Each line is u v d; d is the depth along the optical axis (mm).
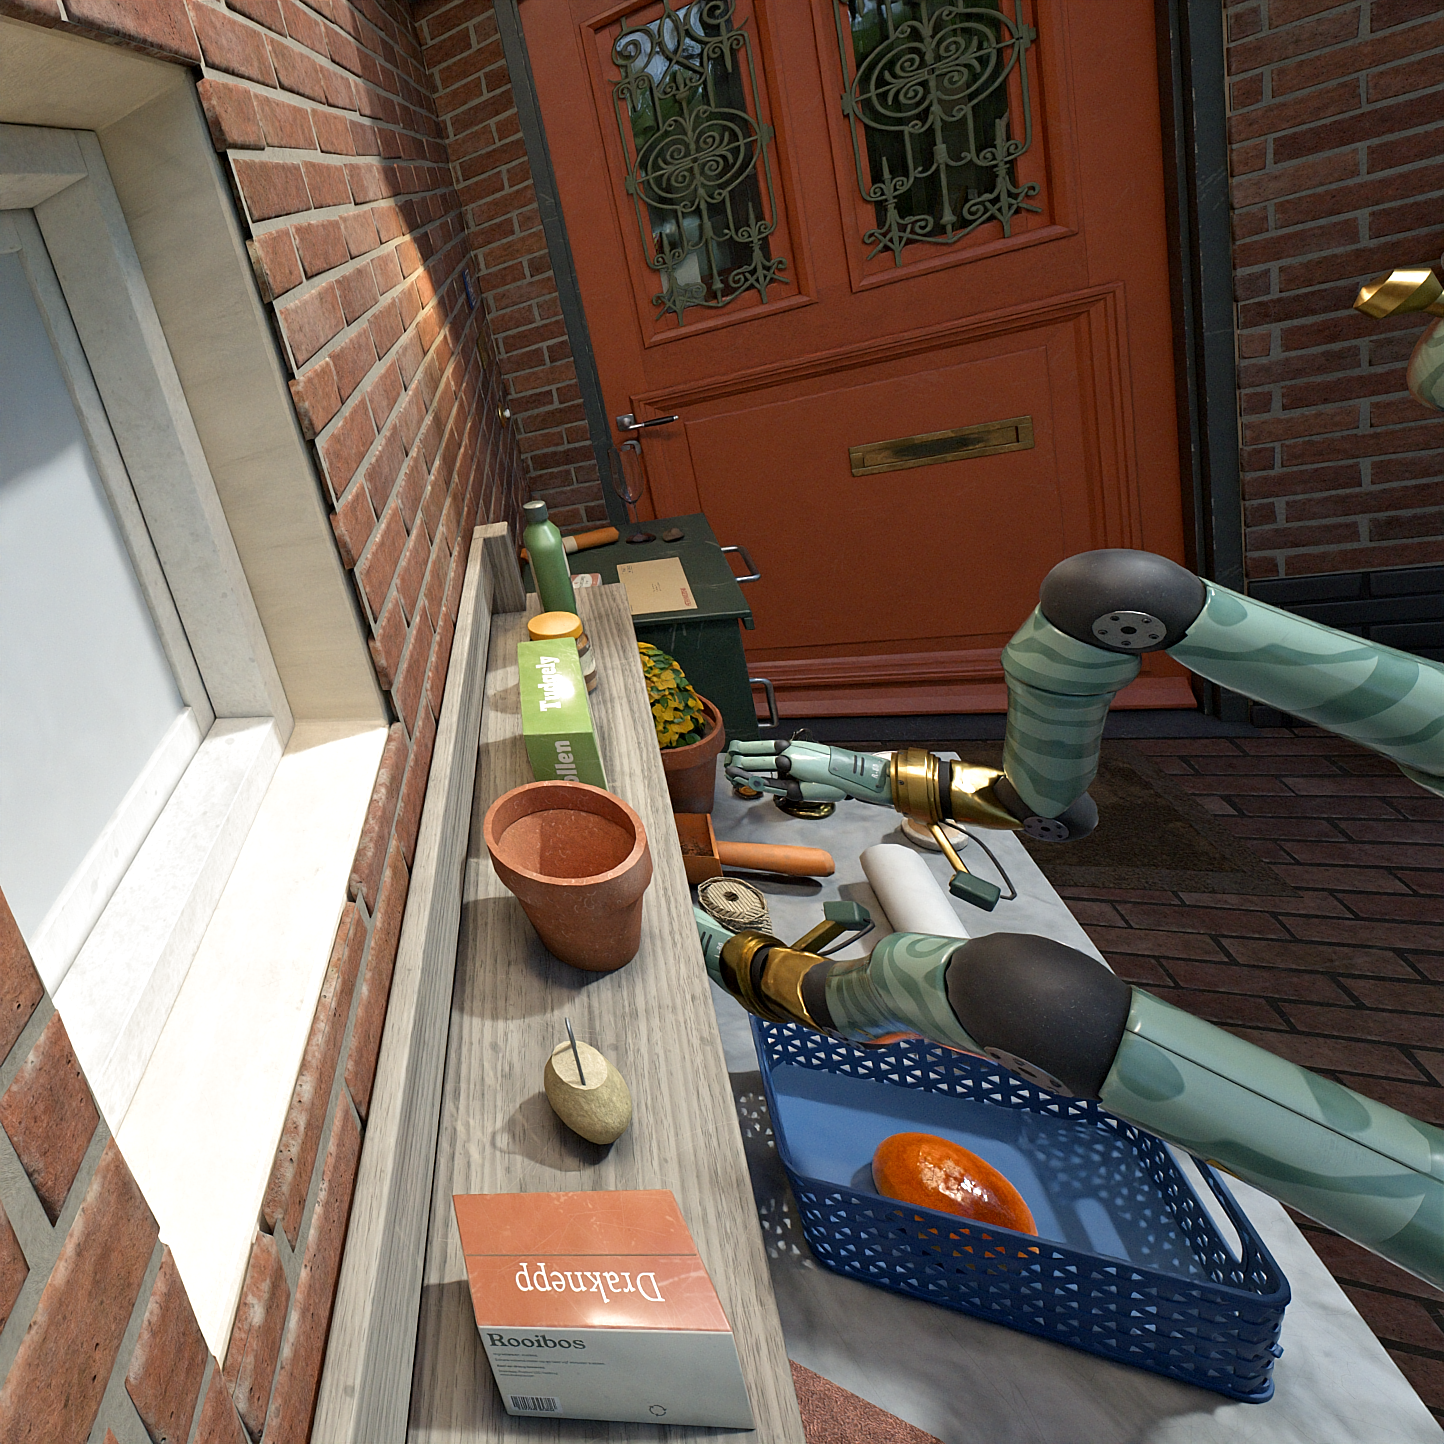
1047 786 592
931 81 1730
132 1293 285
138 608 725
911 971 444
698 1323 387
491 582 1197
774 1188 722
